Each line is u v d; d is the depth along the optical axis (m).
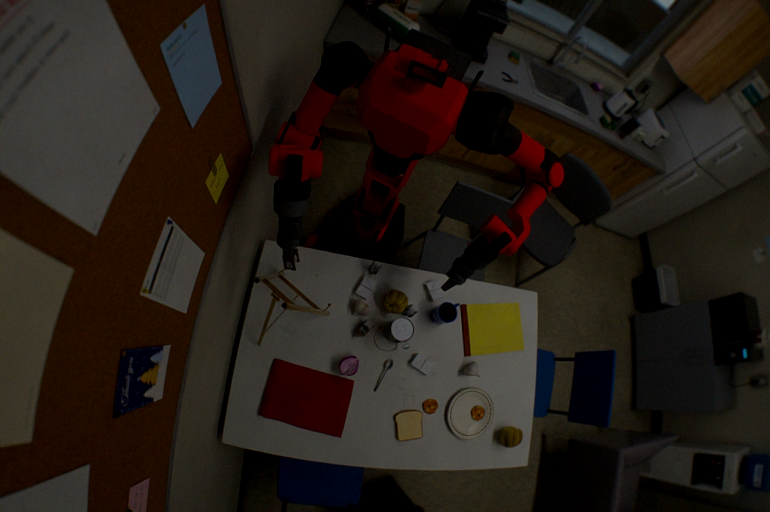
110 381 0.345
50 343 0.229
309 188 0.687
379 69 0.687
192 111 0.459
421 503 1.536
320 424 0.971
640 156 1.675
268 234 1.313
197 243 0.614
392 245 1.881
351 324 1.119
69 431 0.247
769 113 1.175
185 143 0.471
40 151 0.185
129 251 0.376
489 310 1.233
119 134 0.298
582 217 1.777
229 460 1.094
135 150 0.339
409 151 0.853
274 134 1.051
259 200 1.068
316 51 1.312
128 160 0.330
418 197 2.235
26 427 0.177
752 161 1.189
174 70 0.367
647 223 2.263
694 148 1.462
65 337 0.254
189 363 0.635
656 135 1.631
